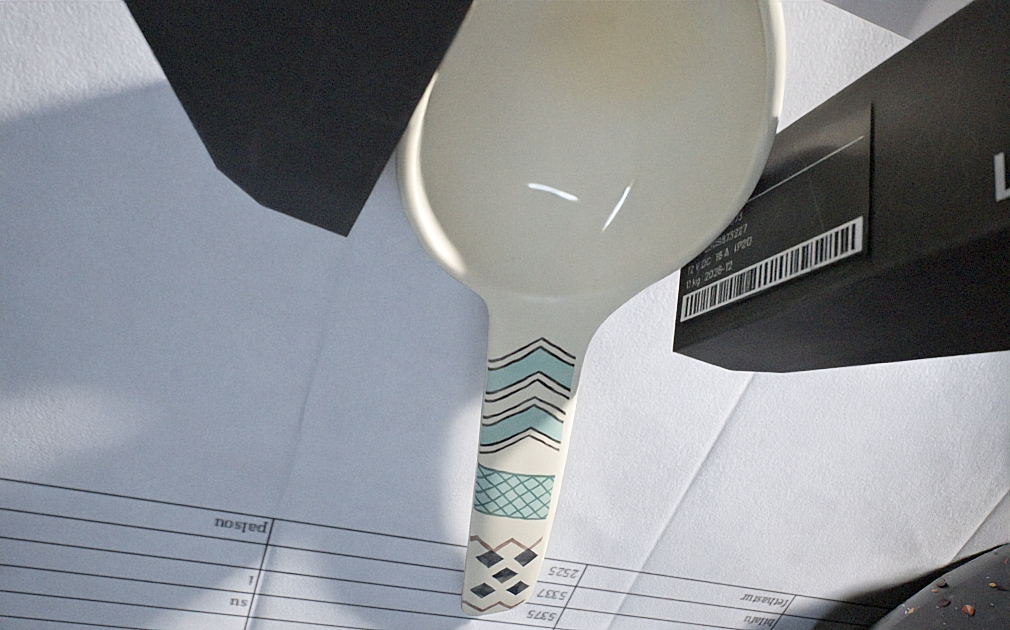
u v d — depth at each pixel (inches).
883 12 3.95
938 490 5.92
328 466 4.84
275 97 2.36
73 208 3.77
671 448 5.24
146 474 4.64
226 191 3.85
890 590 6.48
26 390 4.23
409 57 2.05
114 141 3.65
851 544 6.08
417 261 4.22
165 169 3.75
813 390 5.18
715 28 3.22
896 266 2.63
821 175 3.13
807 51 3.98
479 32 3.18
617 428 5.07
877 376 5.21
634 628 6.18
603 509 5.43
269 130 2.55
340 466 4.85
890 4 3.93
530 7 3.23
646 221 3.98
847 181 2.97
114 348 4.19
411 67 2.09
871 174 2.88
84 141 3.62
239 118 2.52
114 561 4.95
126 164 3.71
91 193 3.75
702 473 5.41
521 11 3.23
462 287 4.35
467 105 3.50
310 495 4.93
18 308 3.99
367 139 2.48
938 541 6.25
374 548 5.26
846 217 2.92
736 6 3.04
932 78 2.73
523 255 4.03
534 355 4.20
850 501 5.82
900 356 3.37
